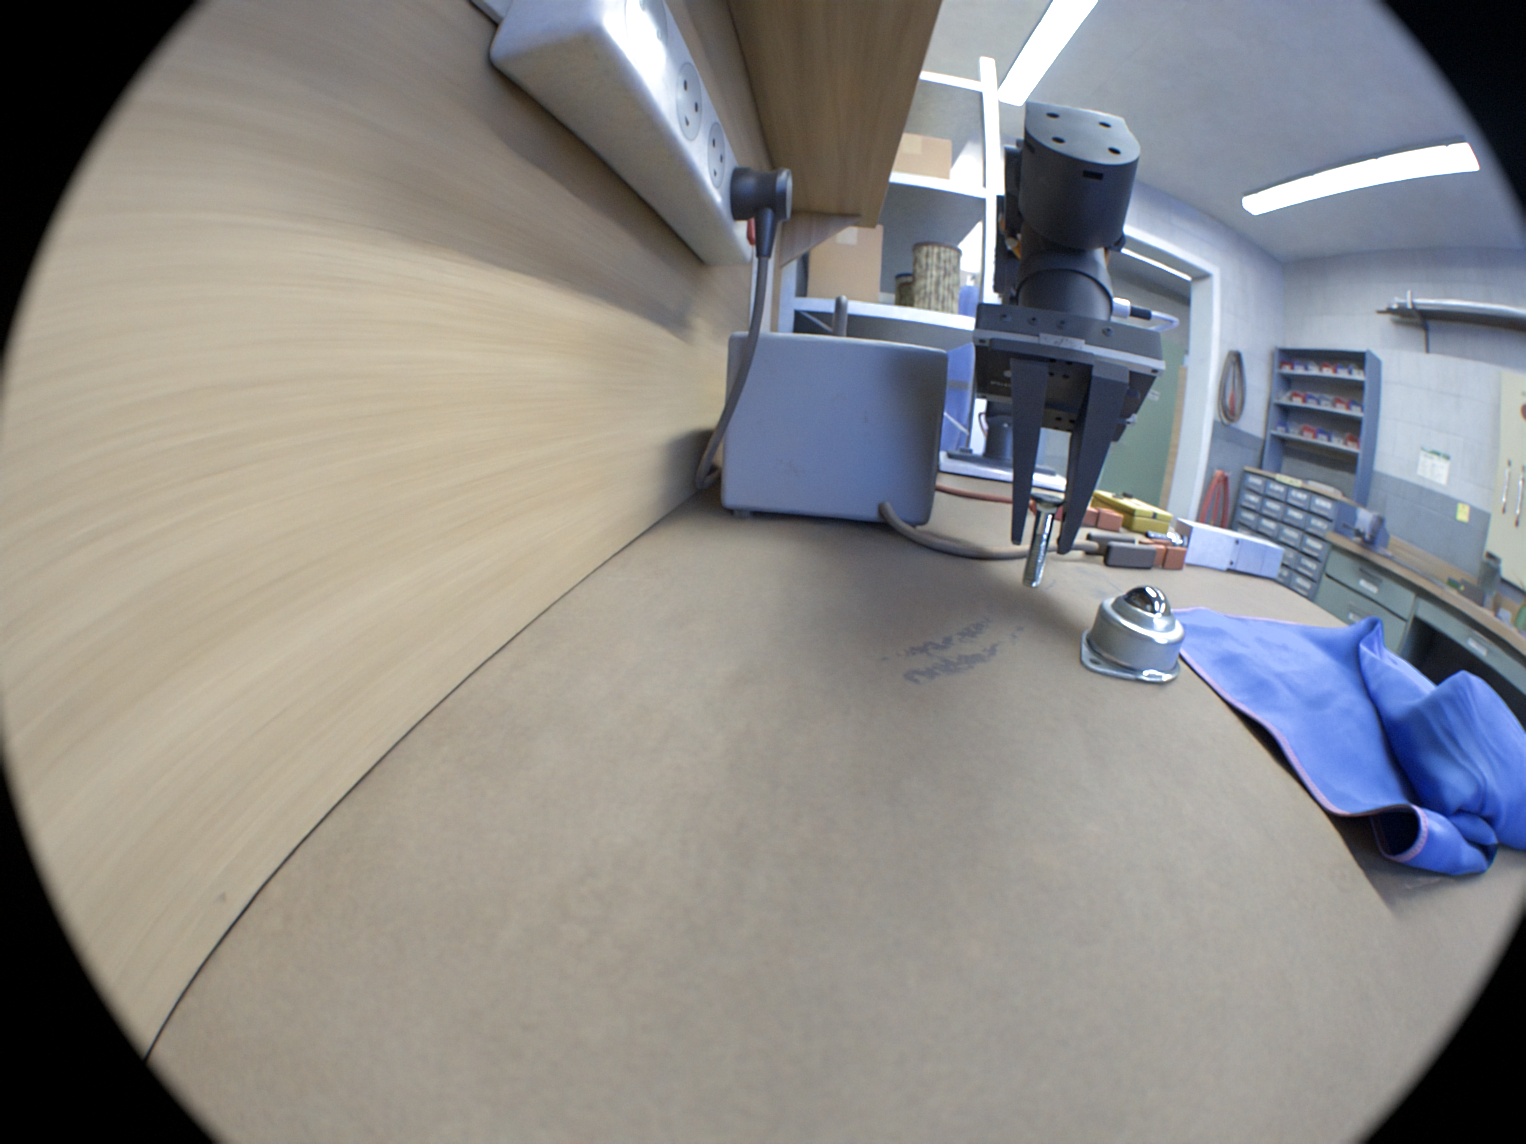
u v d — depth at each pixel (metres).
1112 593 0.244
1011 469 0.696
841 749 0.119
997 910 0.071
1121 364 0.179
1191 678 0.151
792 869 0.083
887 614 0.202
